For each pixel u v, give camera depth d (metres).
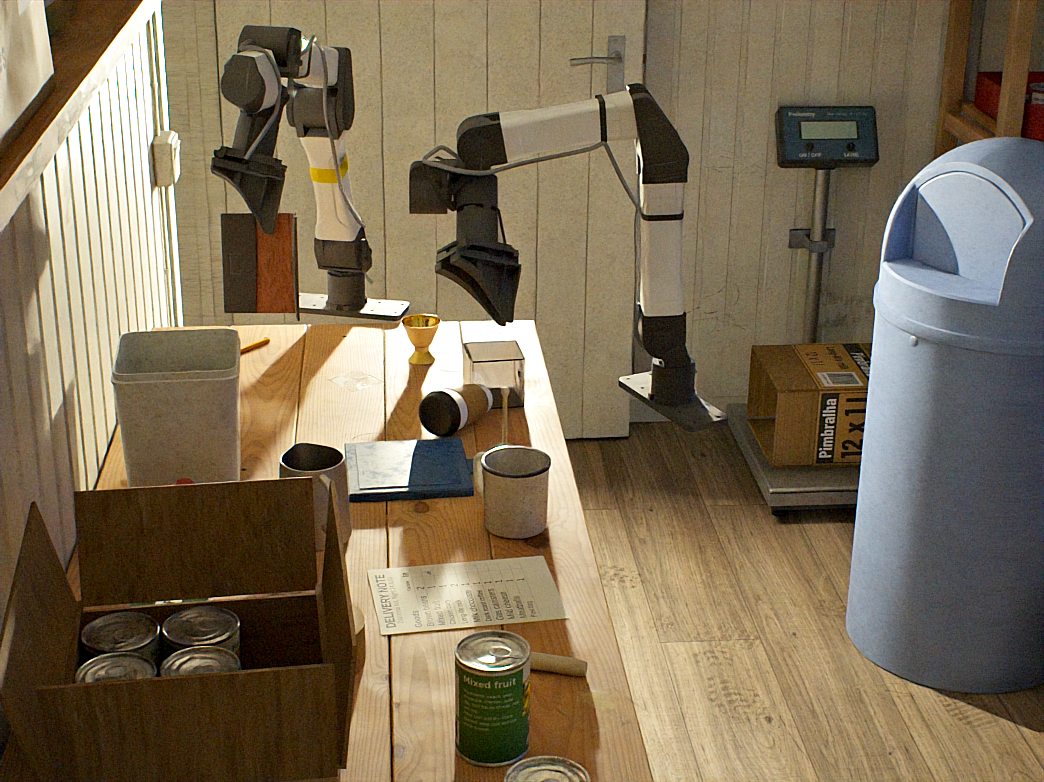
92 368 2.164
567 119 2.234
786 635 3.477
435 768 1.592
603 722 1.667
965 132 4.063
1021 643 3.246
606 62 3.933
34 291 1.816
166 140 2.773
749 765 3.050
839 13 4.134
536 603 1.884
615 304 4.235
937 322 3.048
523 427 2.340
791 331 4.455
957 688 3.280
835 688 3.293
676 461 4.266
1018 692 3.290
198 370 2.180
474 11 3.908
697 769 3.036
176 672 1.533
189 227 4.063
